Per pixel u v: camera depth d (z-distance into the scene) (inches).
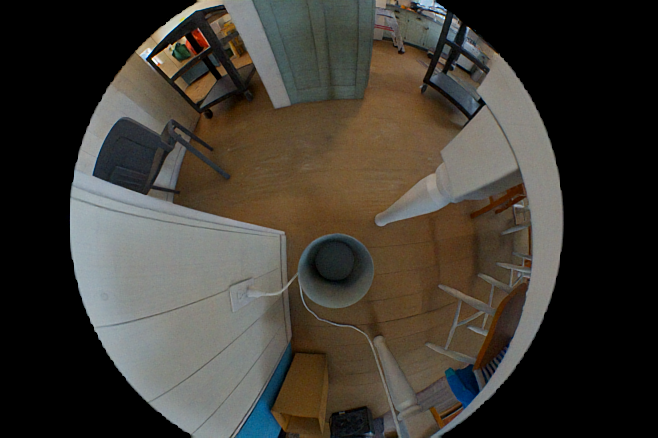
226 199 32.25
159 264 4.92
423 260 24.66
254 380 9.75
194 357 4.78
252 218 30.47
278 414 8.70
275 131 33.54
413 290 24.01
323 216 28.61
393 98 31.41
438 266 23.87
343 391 20.90
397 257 25.60
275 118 34.46
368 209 27.72
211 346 6.85
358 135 30.48
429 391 14.77
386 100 31.49
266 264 19.84
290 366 19.84
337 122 31.72
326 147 30.89
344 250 26.93
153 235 4.75
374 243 26.63
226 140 35.89
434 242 24.81
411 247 25.47
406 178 27.61
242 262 14.09
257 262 17.34
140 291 3.12
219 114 39.65
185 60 36.97
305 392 12.88
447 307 21.66
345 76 25.20
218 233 10.86
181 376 2.71
